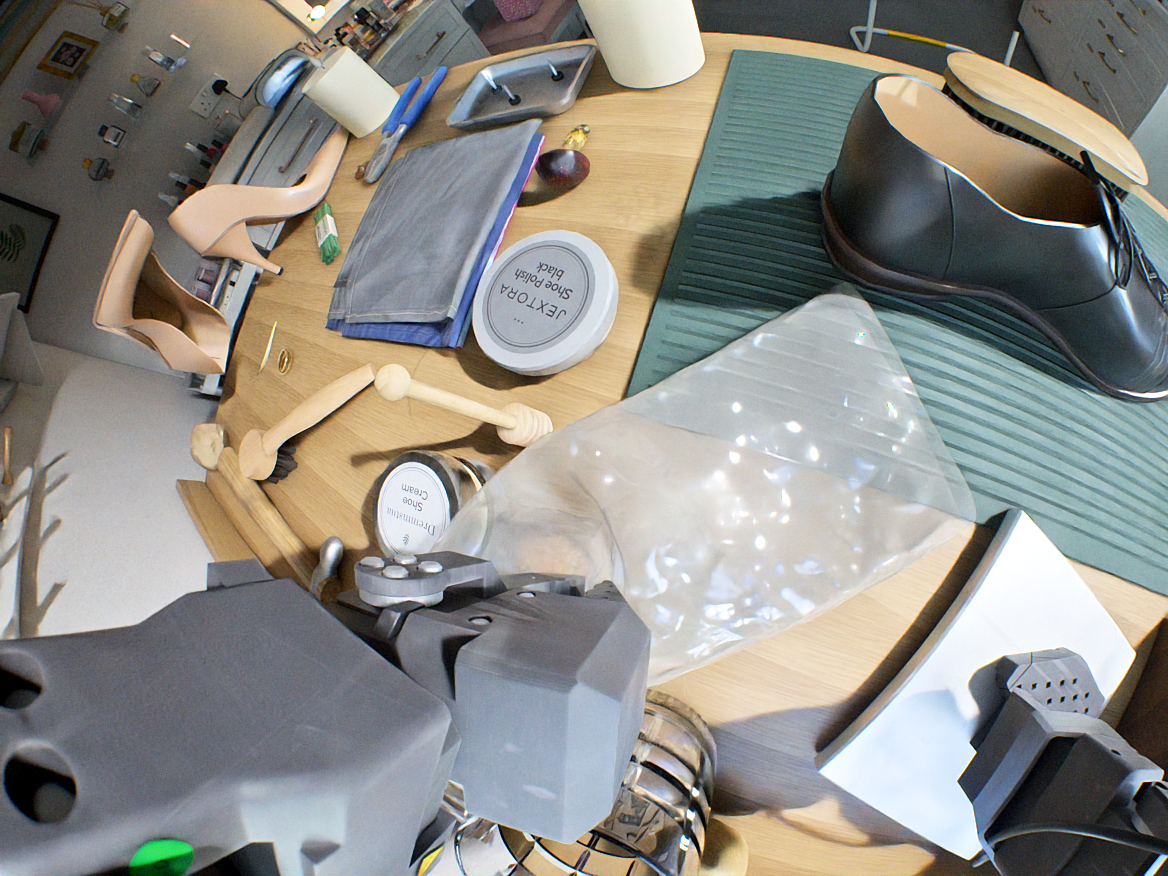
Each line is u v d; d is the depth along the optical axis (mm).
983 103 114
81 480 222
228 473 319
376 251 279
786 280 184
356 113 319
